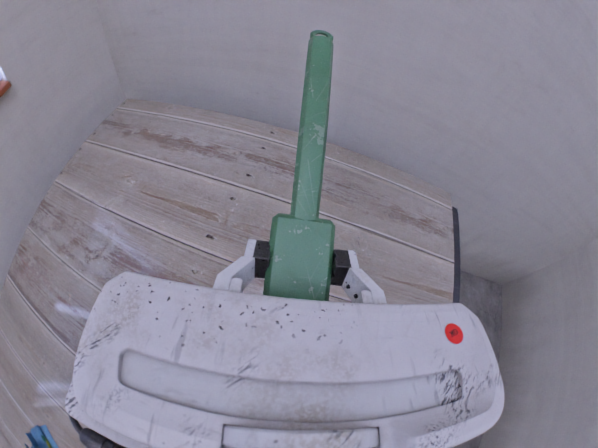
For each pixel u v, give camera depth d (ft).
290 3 1.384
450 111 1.818
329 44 0.542
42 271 1.277
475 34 1.055
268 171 1.997
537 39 0.700
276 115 2.596
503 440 2.056
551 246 2.621
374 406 0.218
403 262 1.779
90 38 1.489
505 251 3.347
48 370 0.934
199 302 0.300
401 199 2.063
